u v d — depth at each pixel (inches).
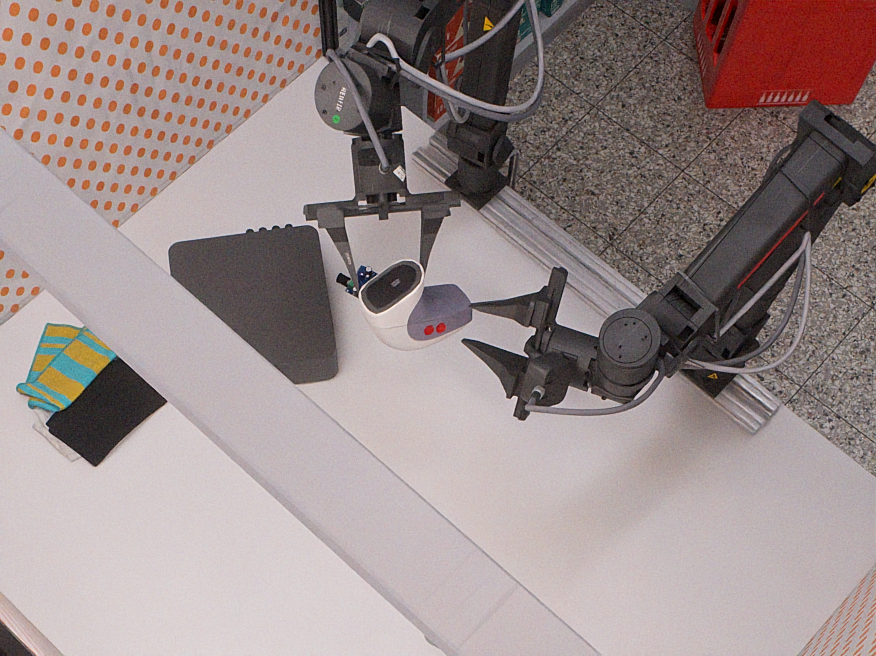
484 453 55.93
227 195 60.32
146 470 55.52
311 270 56.08
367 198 43.04
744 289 48.84
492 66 50.13
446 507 55.05
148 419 56.34
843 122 42.16
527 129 105.28
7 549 54.23
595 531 54.74
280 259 56.26
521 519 54.89
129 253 16.15
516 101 106.23
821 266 101.10
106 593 53.60
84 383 55.21
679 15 109.41
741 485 55.52
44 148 51.58
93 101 51.91
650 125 105.53
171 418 56.37
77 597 53.53
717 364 42.36
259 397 15.48
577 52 107.99
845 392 97.35
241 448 15.25
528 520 54.88
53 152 52.20
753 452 56.06
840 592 53.90
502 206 60.25
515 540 54.57
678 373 57.01
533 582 53.93
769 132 105.39
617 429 56.38
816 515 55.08
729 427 56.46
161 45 52.79
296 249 56.44
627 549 54.47
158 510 54.89
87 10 47.92
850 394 97.30
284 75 61.70
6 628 15.17
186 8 52.37
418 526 14.93
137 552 54.23
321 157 61.09
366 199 43.17
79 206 16.38
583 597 53.73
